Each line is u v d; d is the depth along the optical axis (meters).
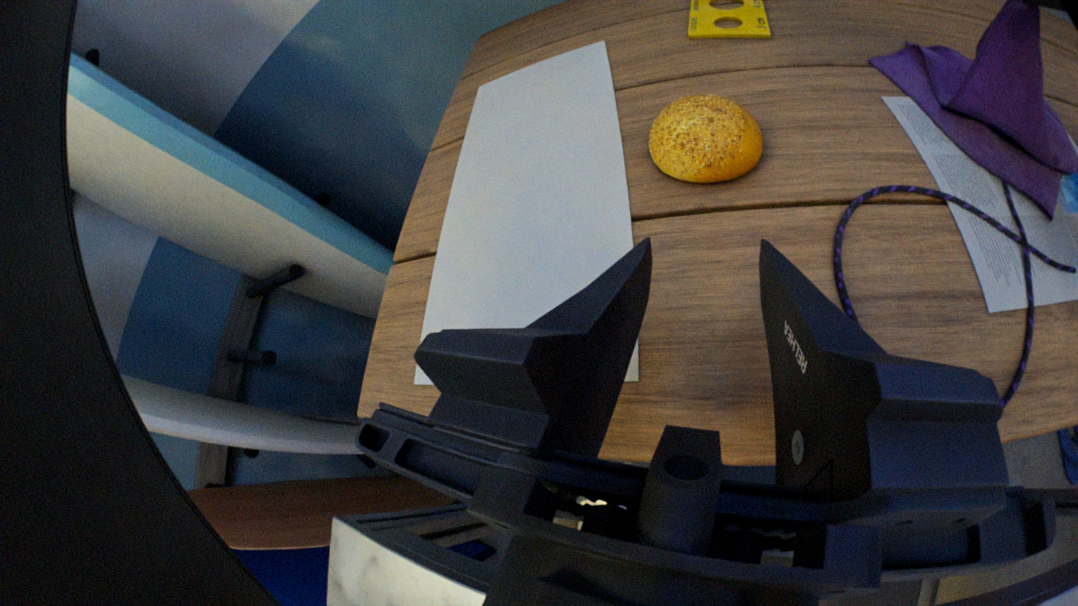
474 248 0.266
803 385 0.063
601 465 0.067
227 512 0.541
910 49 0.120
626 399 0.179
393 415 0.094
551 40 0.341
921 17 0.118
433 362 0.071
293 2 0.350
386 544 0.242
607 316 0.087
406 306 0.285
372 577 0.231
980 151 0.089
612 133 0.242
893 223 0.128
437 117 0.640
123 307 0.526
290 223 0.524
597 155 0.241
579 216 0.230
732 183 0.186
